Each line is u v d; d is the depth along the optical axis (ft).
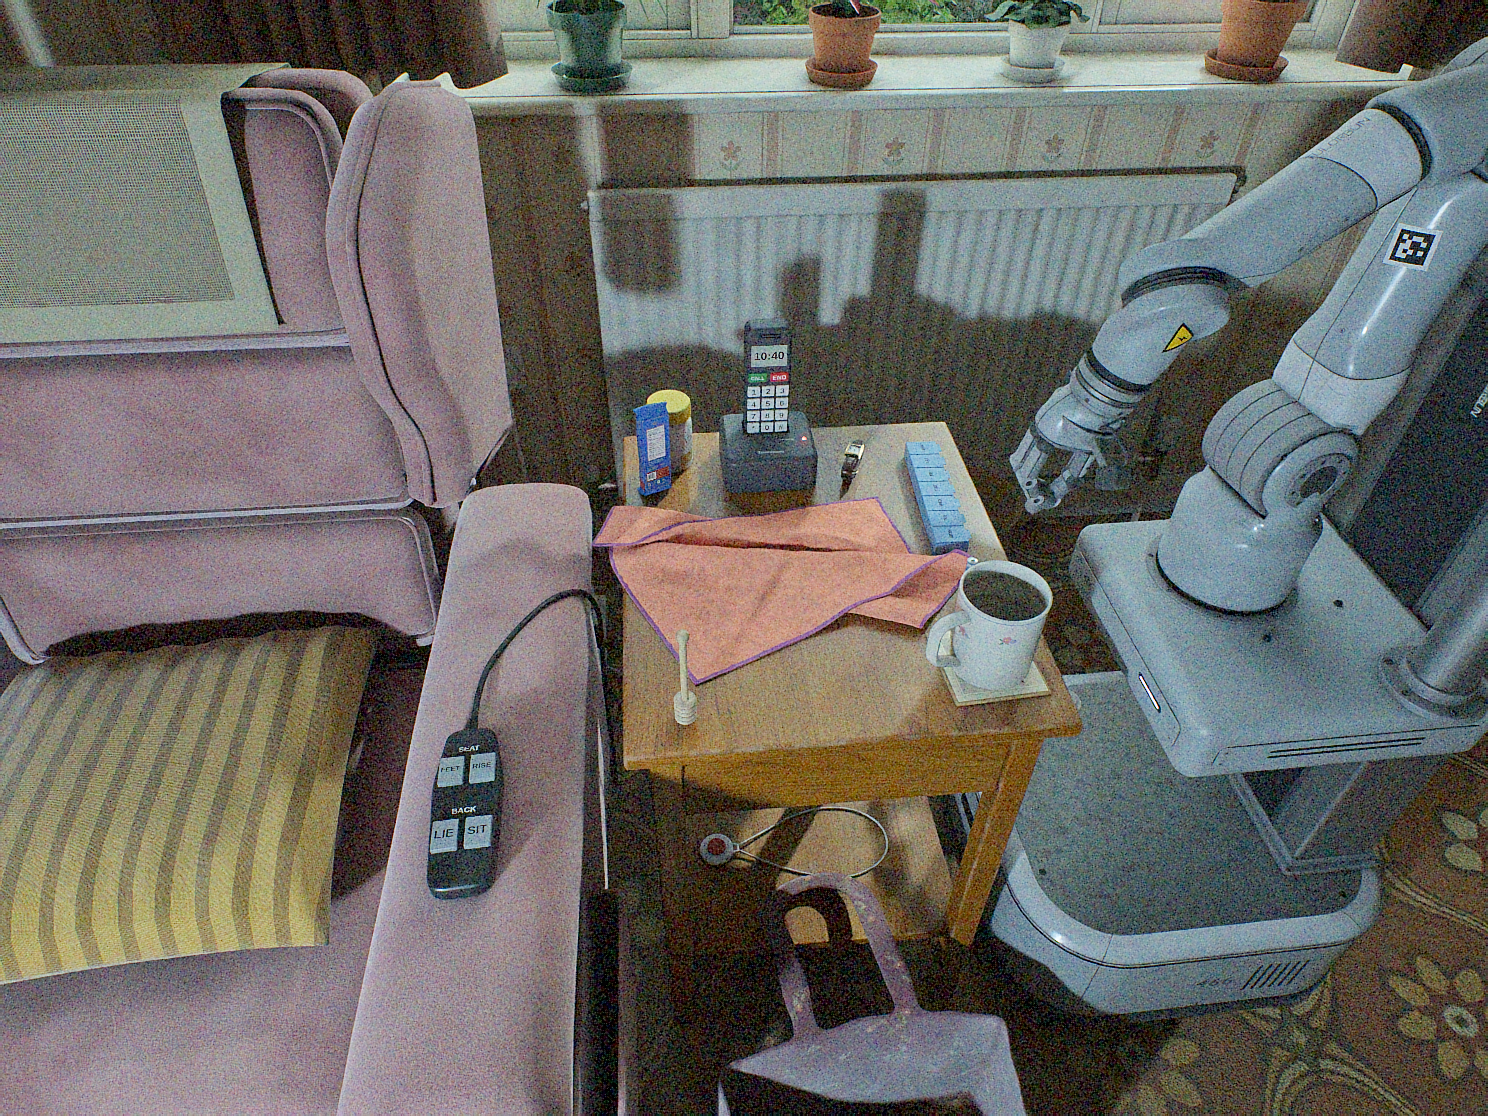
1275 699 2.786
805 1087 3.473
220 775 2.766
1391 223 2.408
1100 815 3.985
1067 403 2.590
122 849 2.579
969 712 2.831
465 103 2.854
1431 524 2.988
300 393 3.012
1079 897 3.706
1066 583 6.242
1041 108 4.899
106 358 2.933
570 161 4.841
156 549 3.247
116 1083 2.442
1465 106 2.125
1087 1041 4.073
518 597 3.093
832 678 2.926
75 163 2.522
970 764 3.029
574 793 2.660
